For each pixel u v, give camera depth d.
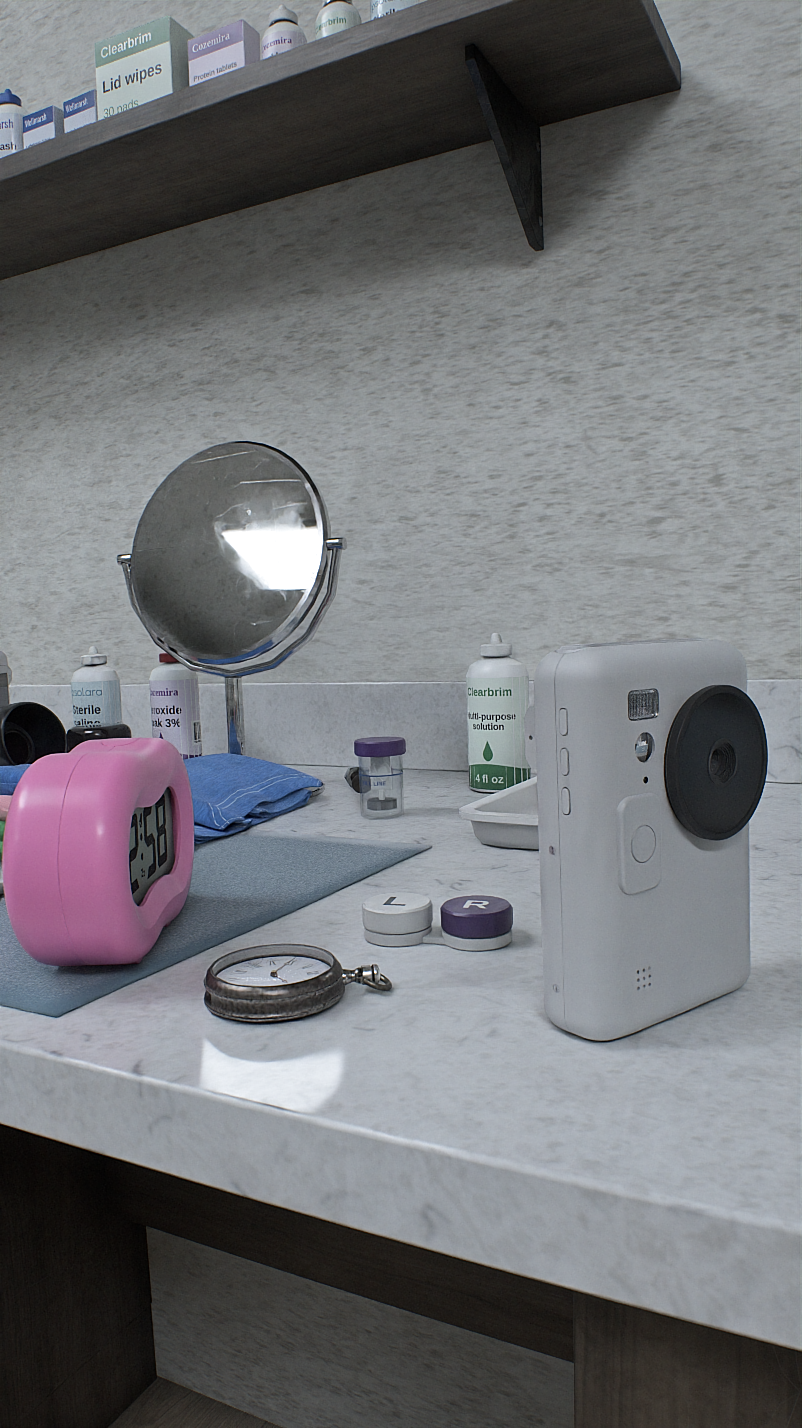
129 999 0.354
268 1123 0.270
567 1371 0.906
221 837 0.622
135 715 1.044
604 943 0.294
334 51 0.696
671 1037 0.304
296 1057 0.301
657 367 0.781
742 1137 0.244
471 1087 0.277
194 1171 0.284
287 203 0.921
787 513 0.747
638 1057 0.291
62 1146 1.025
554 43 0.681
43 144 0.830
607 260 0.790
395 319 0.882
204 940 0.414
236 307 0.958
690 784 0.304
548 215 0.808
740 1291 0.213
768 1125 0.249
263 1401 1.087
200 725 0.926
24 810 0.350
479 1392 0.954
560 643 0.841
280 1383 1.073
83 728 0.871
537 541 0.841
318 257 0.911
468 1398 0.960
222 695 0.988
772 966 0.362
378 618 0.920
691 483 0.778
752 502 0.758
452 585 0.882
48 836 0.345
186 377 0.994
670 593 0.794
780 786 0.737
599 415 0.806
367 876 0.515
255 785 0.716
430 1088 0.277
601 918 0.293
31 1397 0.985
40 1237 0.998
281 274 0.931
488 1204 0.240
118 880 0.347
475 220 0.838
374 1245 0.918
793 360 0.734
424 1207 0.249
